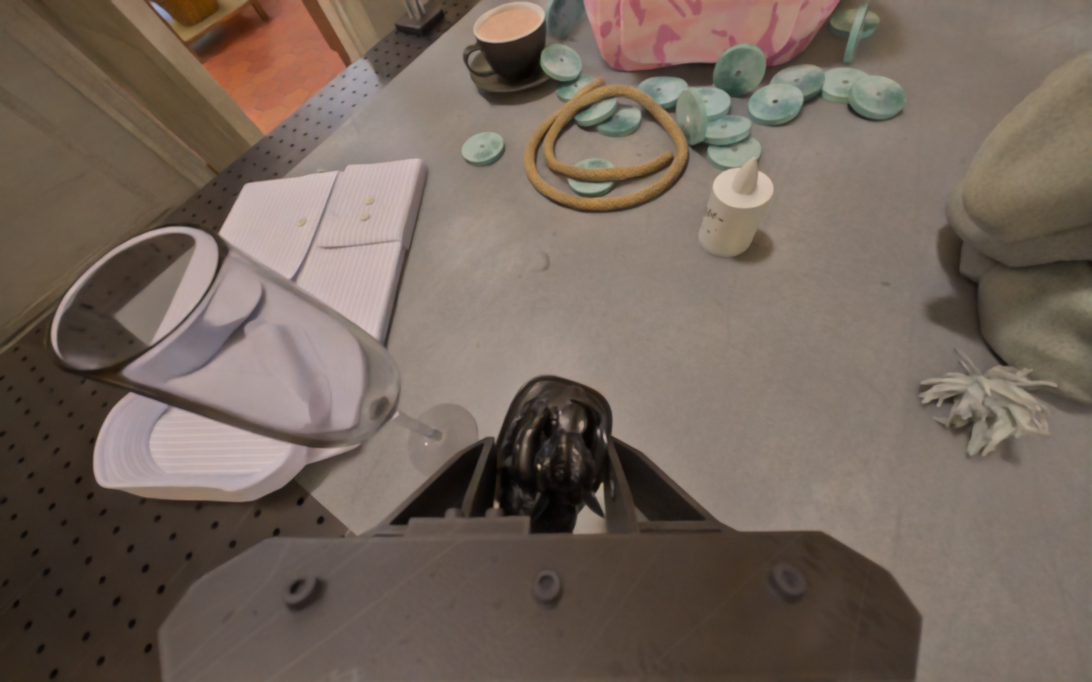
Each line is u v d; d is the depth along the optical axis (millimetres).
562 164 395
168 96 924
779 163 377
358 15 1607
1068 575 212
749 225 302
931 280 300
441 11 614
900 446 252
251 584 59
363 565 62
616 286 340
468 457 124
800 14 394
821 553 63
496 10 478
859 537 233
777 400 276
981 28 422
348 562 62
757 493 251
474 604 57
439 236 400
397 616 56
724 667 51
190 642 53
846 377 276
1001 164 195
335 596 58
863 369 277
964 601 213
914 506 236
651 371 300
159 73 800
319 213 419
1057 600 208
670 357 303
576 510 128
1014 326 247
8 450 357
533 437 119
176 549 292
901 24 445
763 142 393
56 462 343
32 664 270
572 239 372
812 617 56
